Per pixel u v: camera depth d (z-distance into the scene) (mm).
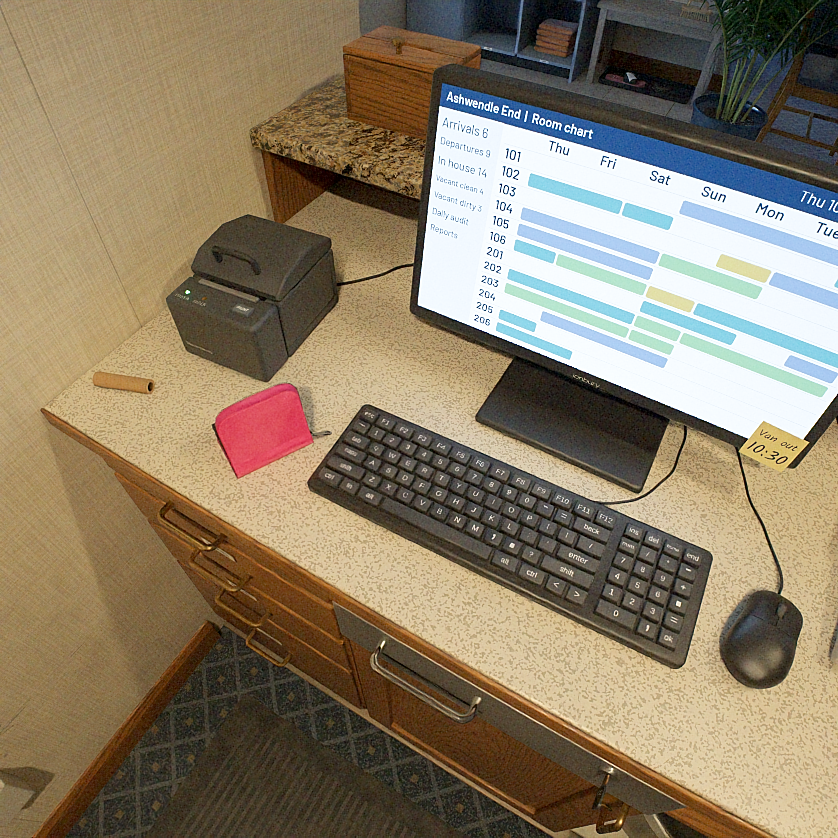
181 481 685
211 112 800
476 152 588
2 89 556
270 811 1225
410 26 3873
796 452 597
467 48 807
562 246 600
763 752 511
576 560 606
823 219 467
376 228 1009
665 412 652
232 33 772
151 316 862
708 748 514
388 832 1206
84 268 728
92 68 627
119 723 1230
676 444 728
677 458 711
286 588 816
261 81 855
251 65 825
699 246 532
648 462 694
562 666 560
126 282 796
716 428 631
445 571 620
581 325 642
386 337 840
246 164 903
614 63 3820
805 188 461
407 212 1041
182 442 720
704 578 598
